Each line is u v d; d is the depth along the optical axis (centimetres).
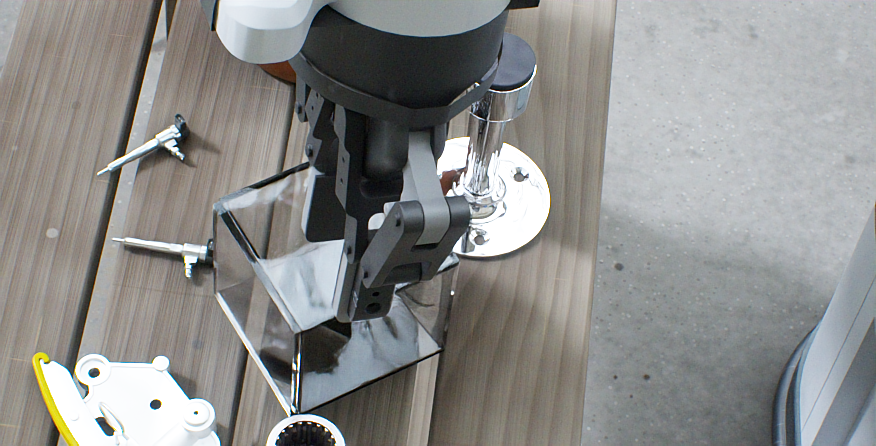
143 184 101.8
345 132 75.5
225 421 95.1
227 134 103.9
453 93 73.3
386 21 70.3
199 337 97.4
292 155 146.5
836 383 144.9
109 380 94.8
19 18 106.8
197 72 105.8
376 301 81.1
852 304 142.5
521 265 101.1
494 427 96.1
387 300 81.2
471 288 100.1
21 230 99.7
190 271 98.7
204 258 99.0
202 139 103.6
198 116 104.3
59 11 107.2
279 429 92.2
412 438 135.0
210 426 93.1
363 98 72.6
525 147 105.0
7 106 103.6
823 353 149.8
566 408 97.0
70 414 93.4
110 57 105.9
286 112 104.9
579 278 101.0
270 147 103.6
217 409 95.4
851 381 143.1
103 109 104.0
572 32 109.3
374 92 72.5
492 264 101.0
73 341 96.7
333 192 83.4
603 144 105.6
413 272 77.7
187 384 95.9
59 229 99.9
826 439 150.1
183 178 102.2
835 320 147.2
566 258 101.5
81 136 103.0
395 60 71.4
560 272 101.1
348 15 70.7
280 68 104.6
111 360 96.3
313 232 84.8
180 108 104.5
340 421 95.6
